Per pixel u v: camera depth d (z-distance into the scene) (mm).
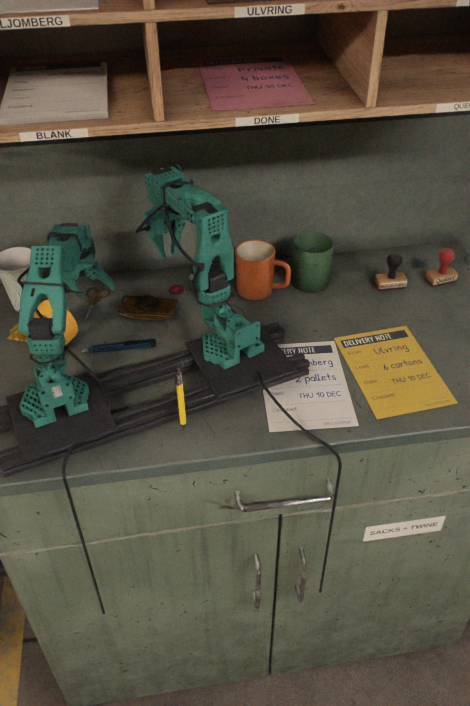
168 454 1042
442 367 1183
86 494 1065
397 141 1304
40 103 930
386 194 1381
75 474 1015
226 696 1684
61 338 1046
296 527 1223
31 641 1793
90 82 987
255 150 1272
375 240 1455
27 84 983
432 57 1083
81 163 1238
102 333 1260
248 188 1324
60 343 1042
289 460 1086
